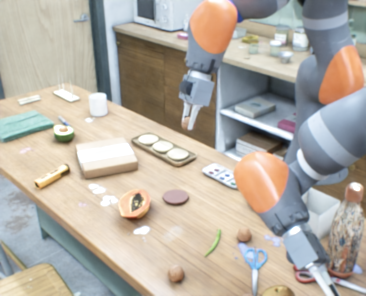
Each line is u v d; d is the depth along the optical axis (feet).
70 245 8.365
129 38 12.528
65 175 5.739
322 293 3.960
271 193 3.499
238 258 4.363
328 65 4.825
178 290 4.015
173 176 5.680
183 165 5.913
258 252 4.433
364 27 9.660
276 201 3.479
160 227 4.795
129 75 13.105
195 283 4.086
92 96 7.358
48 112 7.477
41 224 9.153
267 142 11.232
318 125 3.260
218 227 4.781
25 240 9.374
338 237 3.904
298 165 3.797
